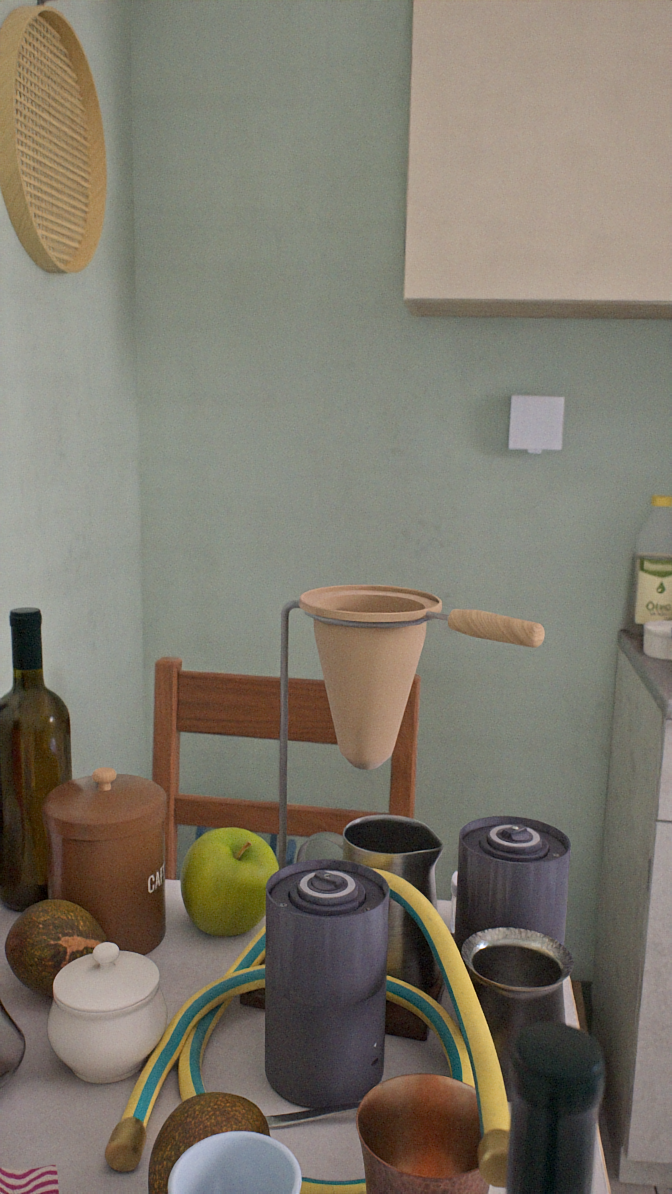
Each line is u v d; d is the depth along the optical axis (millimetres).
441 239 1461
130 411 1834
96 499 1680
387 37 1704
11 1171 651
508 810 1946
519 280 1459
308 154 1754
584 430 1791
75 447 1578
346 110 1733
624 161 1413
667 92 1389
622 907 1701
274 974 718
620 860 1739
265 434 1858
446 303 1526
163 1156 595
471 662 1897
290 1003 710
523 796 1937
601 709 1886
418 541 1864
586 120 1408
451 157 1437
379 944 715
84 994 730
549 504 1824
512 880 780
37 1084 741
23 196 1290
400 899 771
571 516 1823
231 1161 561
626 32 1381
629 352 1757
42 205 1401
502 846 802
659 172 1410
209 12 1728
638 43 1382
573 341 1764
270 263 1798
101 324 1668
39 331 1425
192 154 1777
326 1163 671
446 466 1832
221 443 1871
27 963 811
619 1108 1650
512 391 1793
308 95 1736
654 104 1394
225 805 1457
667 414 1770
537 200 1436
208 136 1768
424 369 1803
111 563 1767
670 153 1404
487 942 773
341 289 1792
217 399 1856
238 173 1774
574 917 1973
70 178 1498
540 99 1409
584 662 1872
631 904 1623
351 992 704
